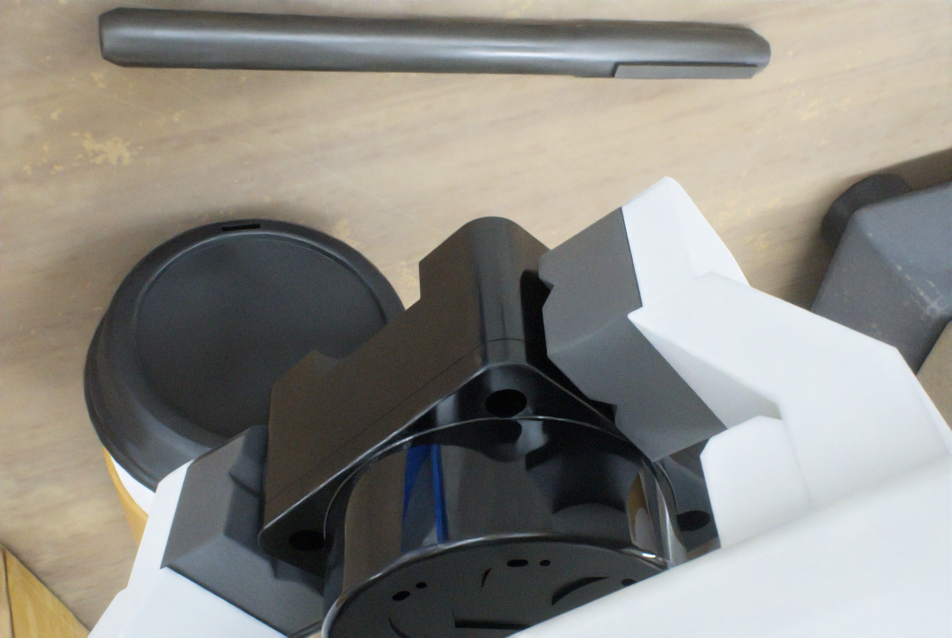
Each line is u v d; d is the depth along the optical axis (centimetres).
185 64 16.7
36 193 18.8
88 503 26.6
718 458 6.3
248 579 10.4
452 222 23.5
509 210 23.9
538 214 24.4
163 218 20.3
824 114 25.6
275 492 10.0
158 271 18.9
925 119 27.3
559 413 8.9
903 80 25.7
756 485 6.0
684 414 8.8
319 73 19.0
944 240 25.8
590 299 8.4
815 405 6.1
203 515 10.3
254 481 10.8
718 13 21.6
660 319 7.7
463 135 21.5
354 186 21.5
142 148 18.8
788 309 6.8
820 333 6.4
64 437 24.2
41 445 24.2
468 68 18.9
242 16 17.0
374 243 23.1
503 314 8.8
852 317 27.9
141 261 19.0
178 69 17.9
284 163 20.3
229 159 19.8
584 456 8.8
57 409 23.4
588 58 19.8
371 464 9.1
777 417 6.7
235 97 18.7
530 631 5.5
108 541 28.3
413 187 22.2
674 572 5.2
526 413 8.9
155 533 10.7
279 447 10.4
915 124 27.3
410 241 23.5
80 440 24.5
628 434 9.0
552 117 22.1
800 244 29.8
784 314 6.8
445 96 20.6
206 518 10.3
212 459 11.0
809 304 32.7
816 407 6.1
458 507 8.3
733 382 6.8
